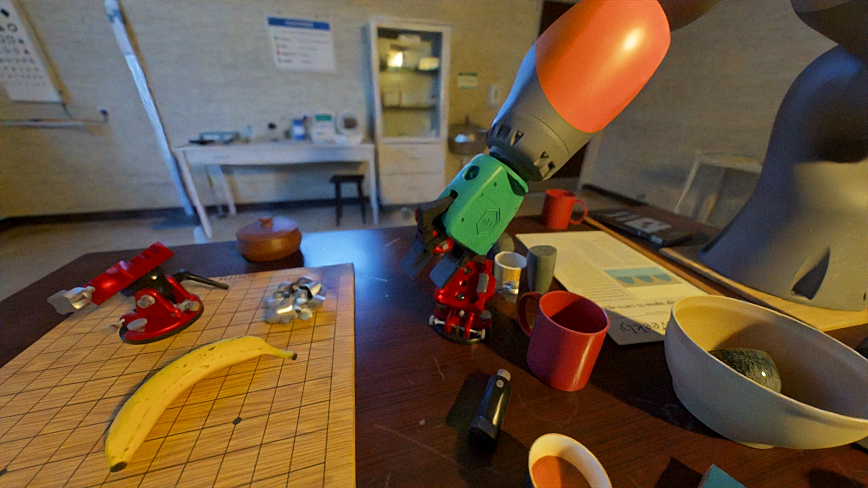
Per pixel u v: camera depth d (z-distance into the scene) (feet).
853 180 1.504
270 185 9.405
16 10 6.332
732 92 7.704
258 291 1.616
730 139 7.836
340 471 0.836
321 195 9.974
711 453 0.953
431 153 9.176
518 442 0.972
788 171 1.669
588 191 12.773
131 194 8.511
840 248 1.542
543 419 1.045
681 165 9.082
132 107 7.680
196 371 1.044
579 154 12.043
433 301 1.658
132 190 8.475
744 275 1.798
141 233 7.875
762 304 1.669
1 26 6.350
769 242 1.720
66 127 7.507
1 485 0.790
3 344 1.308
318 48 8.166
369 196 10.415
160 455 0.864
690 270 2.038
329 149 7.618
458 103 9.855
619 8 0.856
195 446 0.889
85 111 7.471
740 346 1.179
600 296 1.697
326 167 9.622
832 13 1.245
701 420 1.042
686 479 0.885
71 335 1.290
